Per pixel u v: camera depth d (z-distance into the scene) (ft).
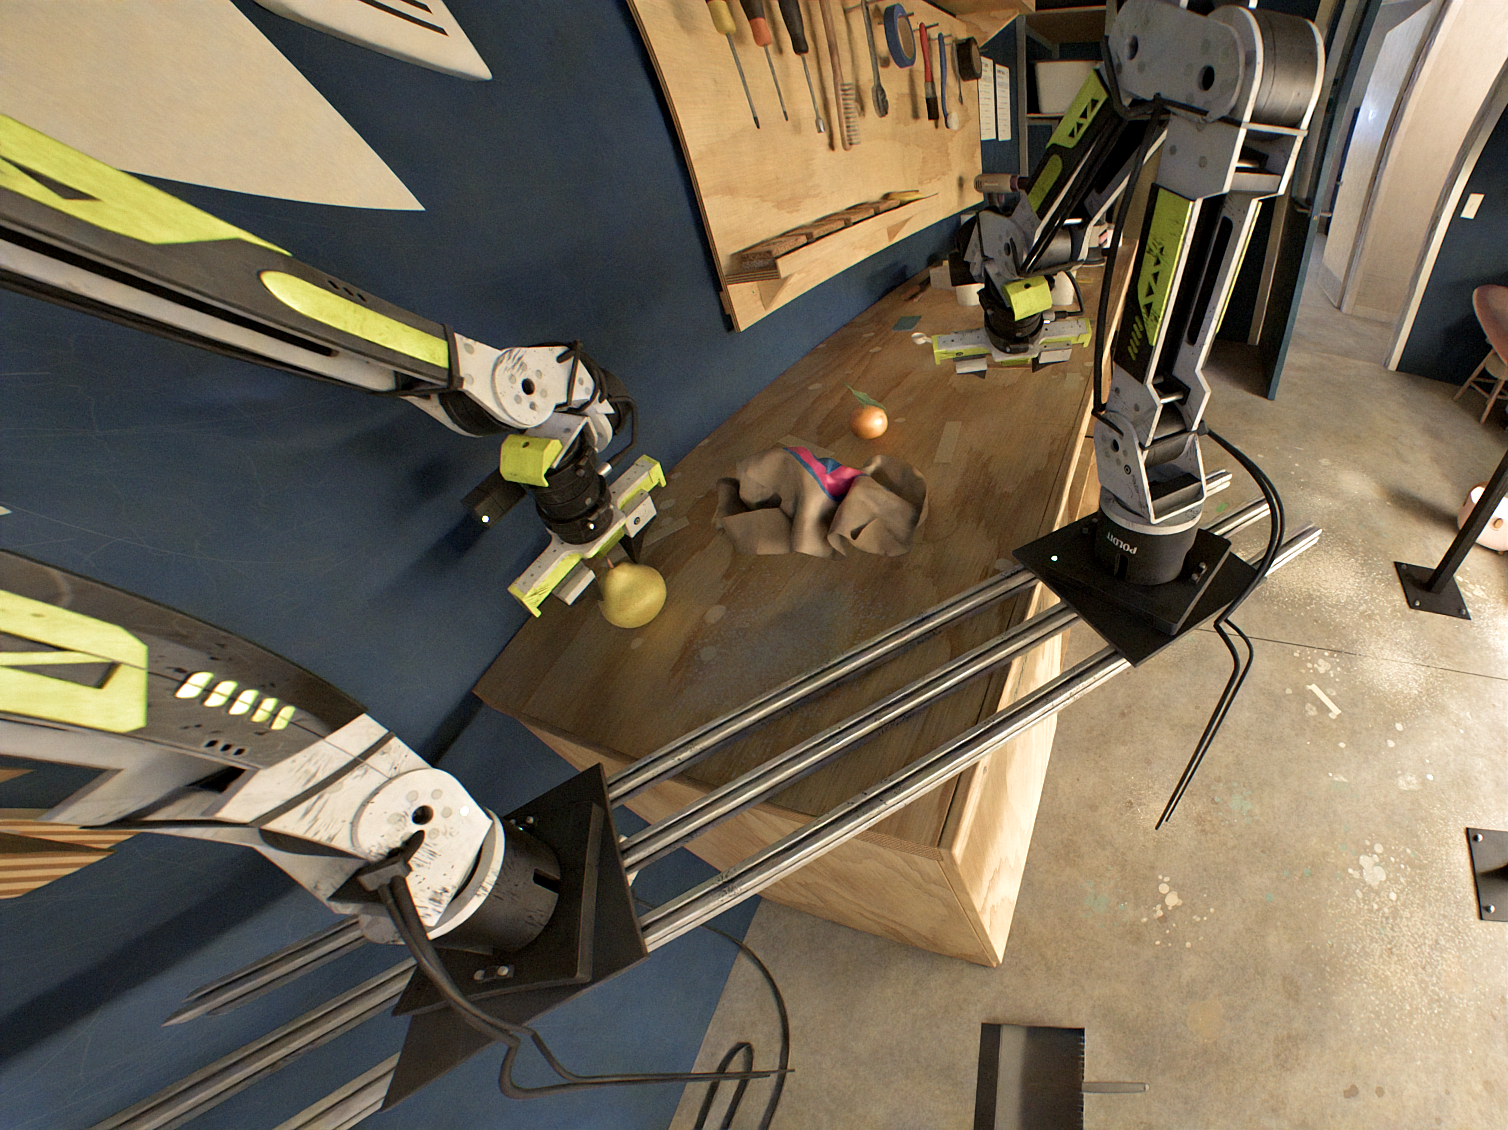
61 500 0.912
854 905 2.696
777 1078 3.022
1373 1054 2.932
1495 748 4.409
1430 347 9.667
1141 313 1.116
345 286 0.636
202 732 0.545
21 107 0.891
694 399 2.543
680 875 2.945
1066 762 4.620
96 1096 1.069
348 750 0.656
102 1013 1.042
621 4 1.579
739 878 1.155
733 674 1.623
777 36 2.140
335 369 0.727
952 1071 3.103
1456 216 7.688
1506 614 5.535
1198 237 1.051
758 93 2.140
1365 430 8.382
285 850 0.682
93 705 0.501
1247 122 0.699
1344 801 4.231
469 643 1.580
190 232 0.548
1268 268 9.557
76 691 0.495
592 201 1.638
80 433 0.917
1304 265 7.117
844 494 1.997
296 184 1.057
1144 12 0.700
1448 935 3.390
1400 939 3.436
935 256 5.031
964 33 4.065
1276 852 4.000
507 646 1.742
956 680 1.512
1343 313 13.009
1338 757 4.505
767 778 1.315
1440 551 6.294
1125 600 1.584
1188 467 1.500
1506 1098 2.644
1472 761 4.349
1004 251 1.411
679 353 2.356
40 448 0.899
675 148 1.906
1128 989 3.425
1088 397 2.750
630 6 1.554
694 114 1.850
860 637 1.706
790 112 2.394
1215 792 4.372
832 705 1.539
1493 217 7.516
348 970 1.292
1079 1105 2.827
